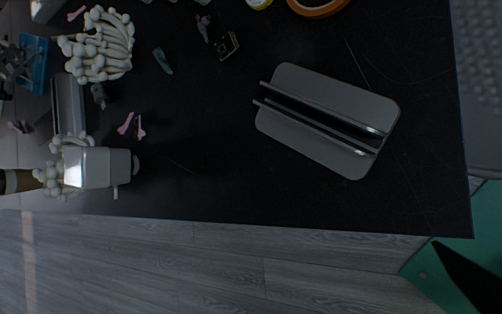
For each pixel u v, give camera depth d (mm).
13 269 3034
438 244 72
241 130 378
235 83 383
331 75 308
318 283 1092
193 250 1477
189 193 436
